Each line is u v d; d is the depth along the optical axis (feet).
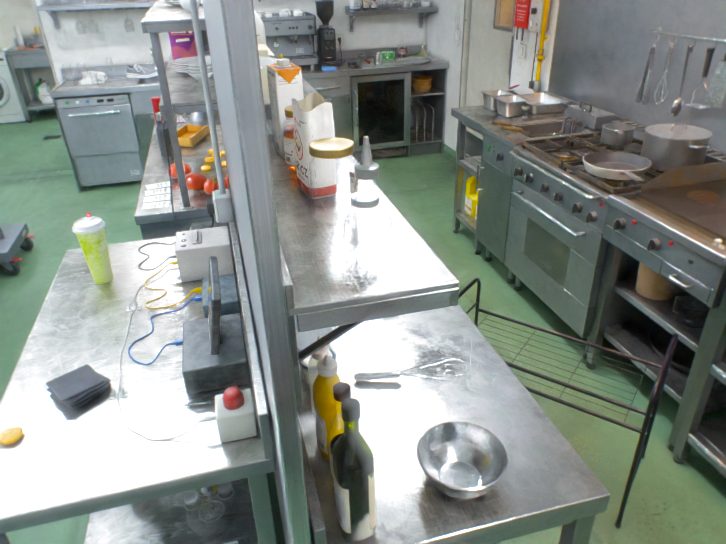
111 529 5.652
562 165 8.971
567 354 9.476
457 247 13.097
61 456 3.890
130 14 17.017
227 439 3.932
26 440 4.034
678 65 9.319
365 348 4.969
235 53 1.851
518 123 11.225
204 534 5.551
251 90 1.916
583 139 10.309
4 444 3.986
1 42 25.062
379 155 19.019
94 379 4.420
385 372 4.521
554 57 12.547
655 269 7.182
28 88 26.110
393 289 2.498
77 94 15.720
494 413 4.216
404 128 18.643
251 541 5.482
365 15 17.724
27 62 23.986
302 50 17.648
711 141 8.914
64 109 15.882
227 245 5.899
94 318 5.409
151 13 7.669
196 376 4.334
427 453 3.774
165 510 5.826
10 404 4.374
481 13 15.859
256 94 1.926
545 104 11.647
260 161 2.034
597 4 10.974
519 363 9.303
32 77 25.953
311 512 3.121
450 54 17.802
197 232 6.137
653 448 7.642
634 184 8.065
